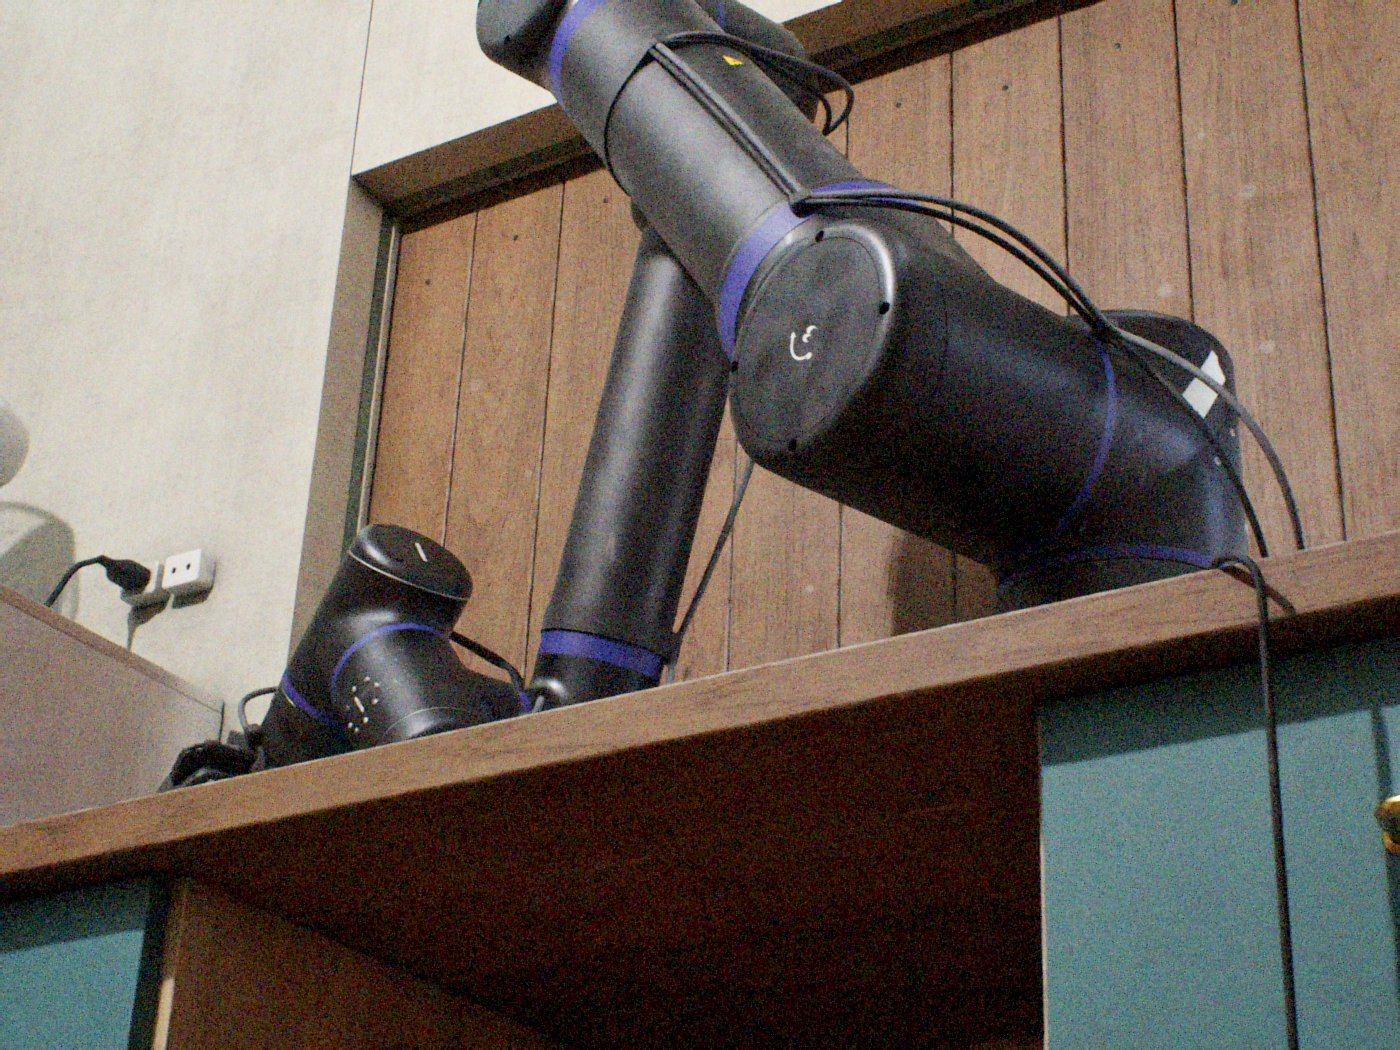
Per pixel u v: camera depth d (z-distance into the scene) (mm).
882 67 2446
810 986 1714
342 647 1841
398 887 1556
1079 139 2274
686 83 1650
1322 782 1150
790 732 1305
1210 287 2128
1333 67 2156
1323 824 1141
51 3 3135
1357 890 1119
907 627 2148
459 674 1803
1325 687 1169
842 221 1438
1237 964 1135
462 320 2619
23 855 1561
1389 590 1138
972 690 1247
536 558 2418
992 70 2367
